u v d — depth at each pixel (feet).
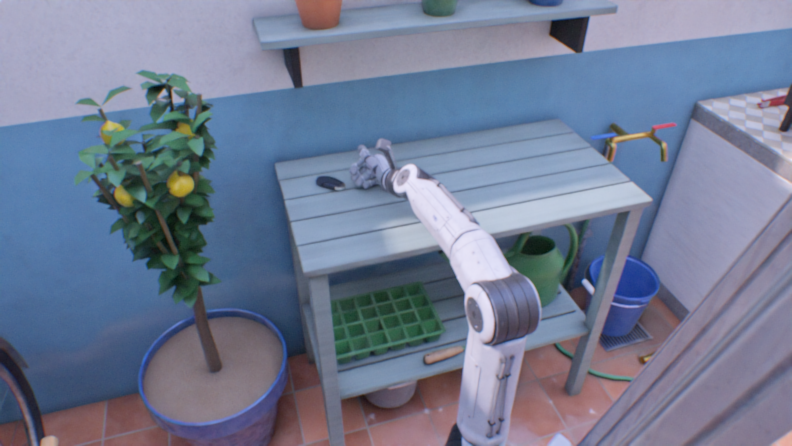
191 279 4.280
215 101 4.425
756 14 5.574
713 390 1.016
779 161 5.201
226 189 4.923
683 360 2.715
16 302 4.943
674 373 2.788
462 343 5.311
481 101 5.193
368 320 5.320
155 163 3.432
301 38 3.812
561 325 5.491
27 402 5.007
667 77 5.709
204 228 5.092
